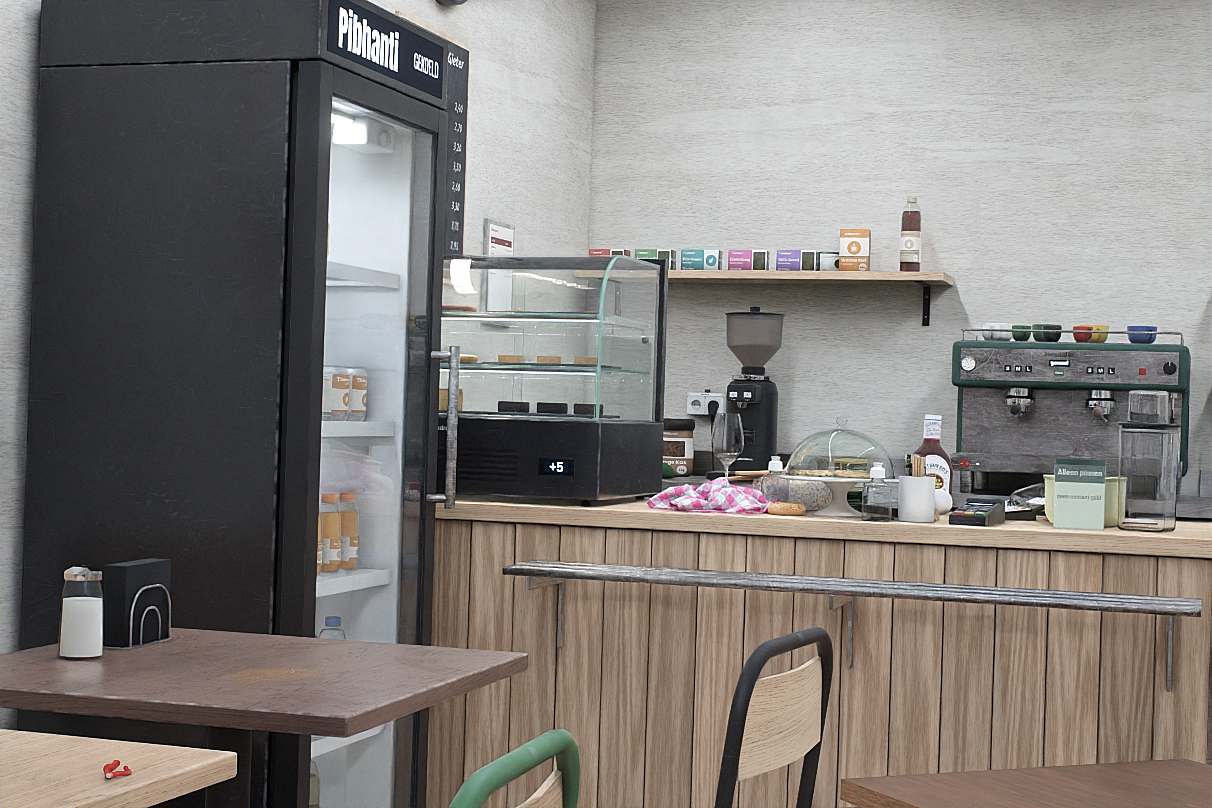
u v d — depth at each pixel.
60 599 3.578
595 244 6.897
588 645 4.307
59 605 3.578
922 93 6.541
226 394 3.476
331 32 3.470
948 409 6.498
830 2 6.644
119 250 3.550
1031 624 4.006
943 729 4.059
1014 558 4.019
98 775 1.917
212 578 3.480
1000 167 6.456
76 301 3.576
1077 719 3.974
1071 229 6.381
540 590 4.344
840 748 4.127
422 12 5.410
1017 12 6.446
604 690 4.294
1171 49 6.290
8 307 3.593
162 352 3.518
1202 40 6.260
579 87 6.753
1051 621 3.993
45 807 1.762
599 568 4.147
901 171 6.559
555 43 6.496
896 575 4.095
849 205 6.613
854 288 6.603
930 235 6.525
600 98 6.899
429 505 3.961
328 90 3.458
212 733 2.723
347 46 3.535
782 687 2.453
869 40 6.600
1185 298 6.265
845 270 6.441
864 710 4.112
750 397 6.243
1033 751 4.001
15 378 3.620
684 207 6.796
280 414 3.452
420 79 3.862
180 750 2.065
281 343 3.448
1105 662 3.958
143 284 3.533
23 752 2.026
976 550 4.043
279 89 3.452
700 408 6.720
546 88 6.423
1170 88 6.289
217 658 2.800
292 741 3.425
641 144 6.849
